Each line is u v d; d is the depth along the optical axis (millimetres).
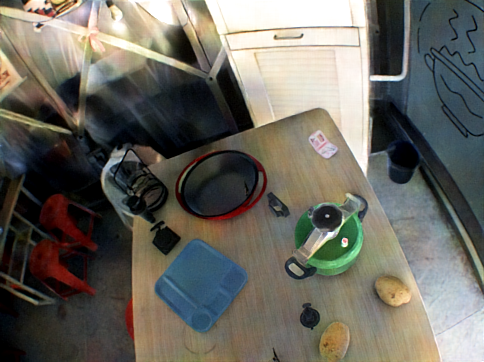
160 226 1130
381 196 1726
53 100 1510
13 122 2982
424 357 585
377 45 1627
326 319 756
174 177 1267
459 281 1245
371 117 1453
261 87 1323
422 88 1385
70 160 3087
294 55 1121
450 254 1355
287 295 835
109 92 3098
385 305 721
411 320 666
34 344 1739
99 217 2302
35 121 1583
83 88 1505
